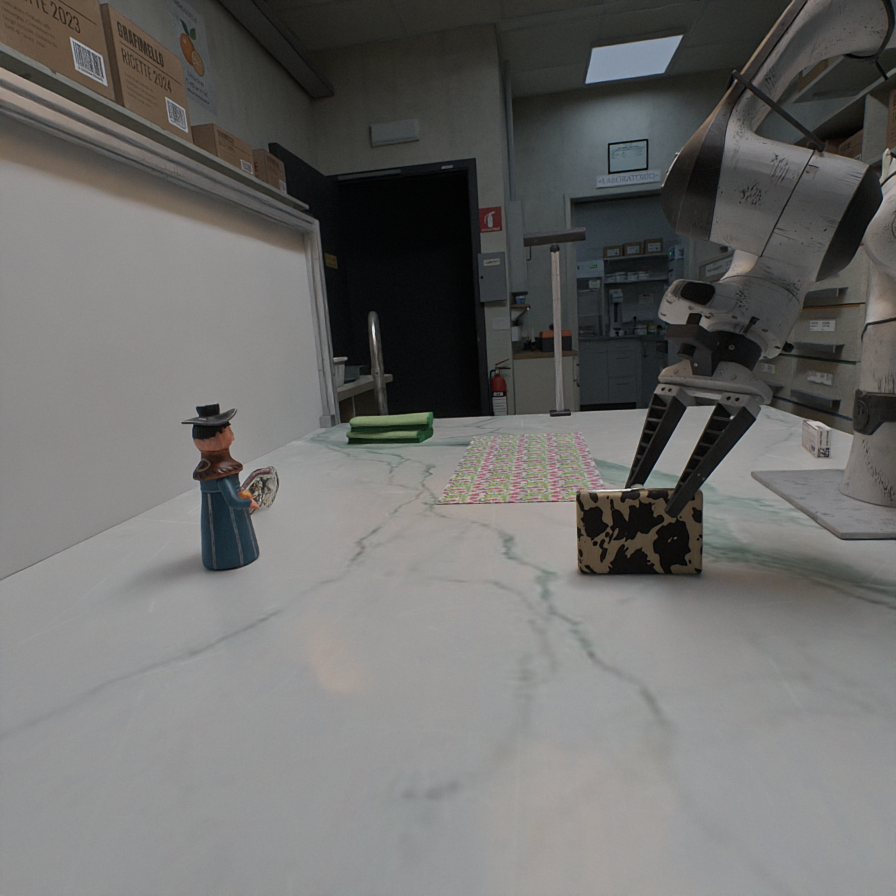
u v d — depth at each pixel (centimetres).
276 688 44.8
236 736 39.6
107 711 43.4
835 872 27.1
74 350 84.1
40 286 78.7
